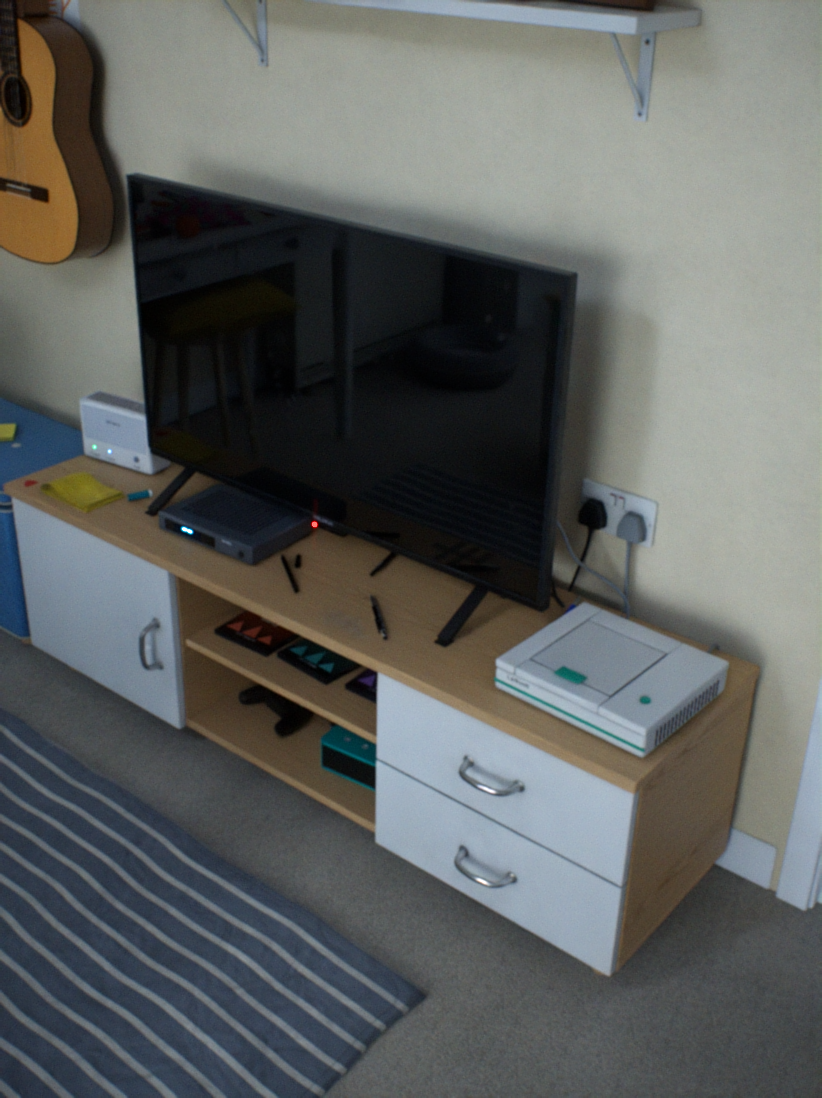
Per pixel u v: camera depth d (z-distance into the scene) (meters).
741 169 1.833
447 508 2.127
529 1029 1.977
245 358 2.317
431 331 2.014
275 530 2.353
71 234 2.630
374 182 2.272
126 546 2.392
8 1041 1.927
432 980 2.060
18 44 2.541
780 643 2.072
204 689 2.540
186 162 2.561
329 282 2.117
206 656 2.513
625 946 1.986
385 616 2.171
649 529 2.146
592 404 2.141
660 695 1.877
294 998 2.012
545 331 1.875
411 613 2.182
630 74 1.836
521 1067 1.913
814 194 1.779
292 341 2.223
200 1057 1.907
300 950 2.099
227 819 2.397
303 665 2.351
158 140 2.591
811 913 2.213
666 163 1.904
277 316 2.225
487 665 2.044
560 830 1.934
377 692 2.095
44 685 2.774
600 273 2.042
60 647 2.710
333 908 2.198
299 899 2.215
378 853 2.324
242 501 2.458
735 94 1.800
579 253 2.054
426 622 2.157
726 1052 1.947
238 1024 1.962
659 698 1.870
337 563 2.334
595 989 2.051
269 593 2.231
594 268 2.046
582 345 2.113
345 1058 1.908
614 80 1.910
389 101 2.188
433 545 2.179
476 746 1.987
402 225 2.266
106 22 2.566
